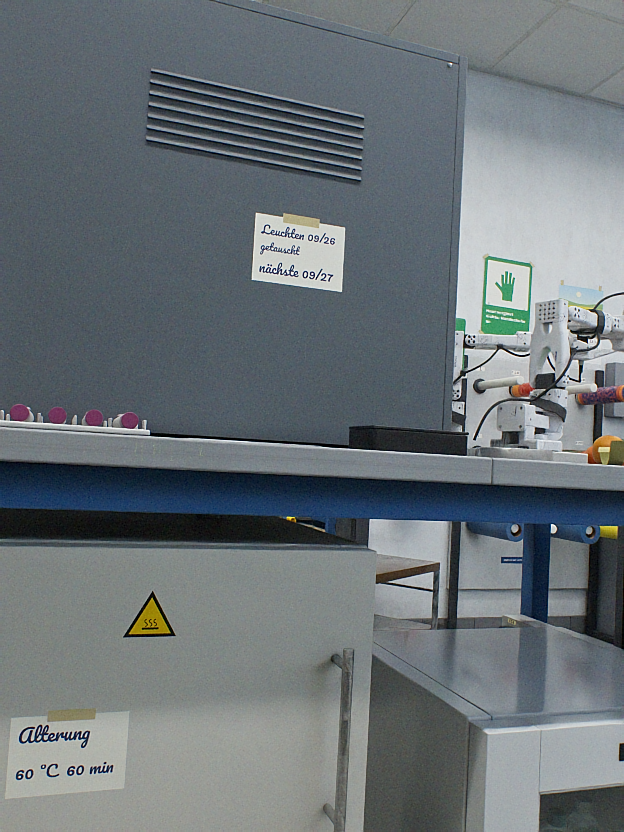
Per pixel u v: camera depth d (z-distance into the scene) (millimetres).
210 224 892
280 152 923
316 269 934
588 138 4139
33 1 835
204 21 899
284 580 789
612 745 920
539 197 4015
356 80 963
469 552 3759
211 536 859
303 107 937
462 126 1013
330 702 801
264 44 923
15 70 826
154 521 1003
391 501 811
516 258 3952
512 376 3883
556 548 3932
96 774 719
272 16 929
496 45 3670
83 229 843
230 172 902
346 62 959
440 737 960
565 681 1083
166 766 742
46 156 833
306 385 924
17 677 700
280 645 785
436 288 990
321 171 940
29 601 706
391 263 969
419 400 975
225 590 768
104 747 723
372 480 805
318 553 803
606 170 4171
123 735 729
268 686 779
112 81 860
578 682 1081
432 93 999
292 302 922
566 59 3759
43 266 827
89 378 839
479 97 3915
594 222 4130
